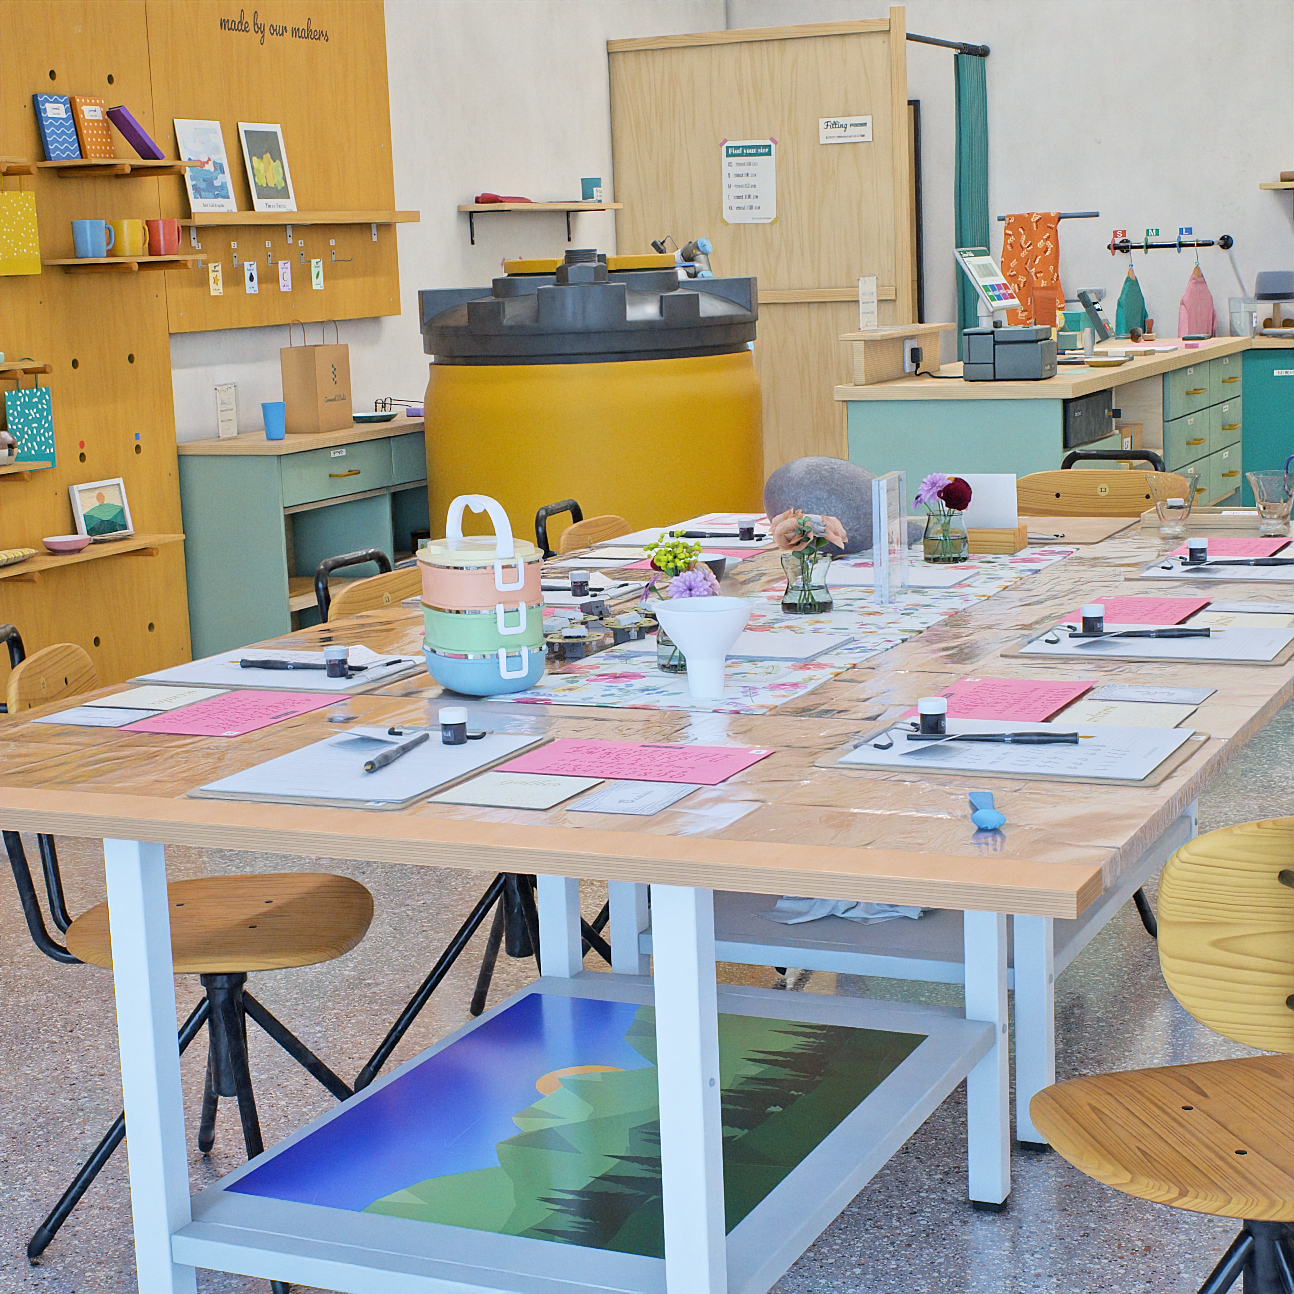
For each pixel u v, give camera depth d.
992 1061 3.114
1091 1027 3.870
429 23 7.688
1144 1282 2.926
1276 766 5.676
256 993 4.229
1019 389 5.703
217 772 2.456
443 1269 2.411
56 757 2.565
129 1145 2.523
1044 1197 3.196
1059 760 2.327
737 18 9.842
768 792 2.267
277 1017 4.090
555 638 3.072
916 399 5.817
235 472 6.402
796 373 8.763
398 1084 2.955
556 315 6.306
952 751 2.383
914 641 3.082
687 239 8.857
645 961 3.597
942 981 3.374
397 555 7.214
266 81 6.770
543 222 8.449
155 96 6.308
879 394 5.854
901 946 3.449
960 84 9.170
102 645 6.182
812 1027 3.107
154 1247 2.532
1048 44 9.322
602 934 4.508
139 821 2.270
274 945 2.998
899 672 2.866
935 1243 3.064
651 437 6.379
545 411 6.353
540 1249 2.450
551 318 6.309
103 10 6.101
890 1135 2.733
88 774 2.471
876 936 3.503
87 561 6.115
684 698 2.749
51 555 5.843
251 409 6.854
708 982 2.227
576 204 8.280
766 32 8.585
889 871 1.966
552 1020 3.178
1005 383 5.739
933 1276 2.966
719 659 2.744
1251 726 2.524
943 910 3.624
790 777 2.327
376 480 6.801
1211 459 7.256
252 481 6.384
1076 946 3.468
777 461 8.852
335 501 6.646
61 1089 3.773
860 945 3.465
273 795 2.324
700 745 2.493
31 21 5.850
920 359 6.163
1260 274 8.895
